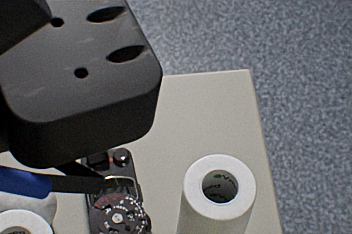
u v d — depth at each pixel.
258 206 0.555
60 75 0.232
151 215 0.549
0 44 0.185
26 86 0.229
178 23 1.724
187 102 0.595
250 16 1.741
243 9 1.750
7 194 0.507
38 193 0.222
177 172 0.566
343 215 1.515
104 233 0.516
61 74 0.232
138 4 1.745
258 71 1.670
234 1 1.760
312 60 1.690
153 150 0.574
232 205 0.473
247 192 0.478
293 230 1.495
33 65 0.233
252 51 1.695
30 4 0.178
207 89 0.602
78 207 0.550
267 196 0.559
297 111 1.626
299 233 1.493
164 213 0.550
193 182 0.479
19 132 0.228
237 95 0.600
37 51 0.236
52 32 0.241
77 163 0.258
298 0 1.769
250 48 1.699
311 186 1.542
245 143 0.580
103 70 0.235
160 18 1.729
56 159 0.240
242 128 0.586
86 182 0.245
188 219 0.488
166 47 1.691
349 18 1.750
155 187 0.559
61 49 0.237
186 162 0.570
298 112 1.624
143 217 0.523
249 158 0.574
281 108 1.628
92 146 0.243
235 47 1.699
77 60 0.236
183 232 0.512
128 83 0.234
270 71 1.672
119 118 0.236
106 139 0.243
